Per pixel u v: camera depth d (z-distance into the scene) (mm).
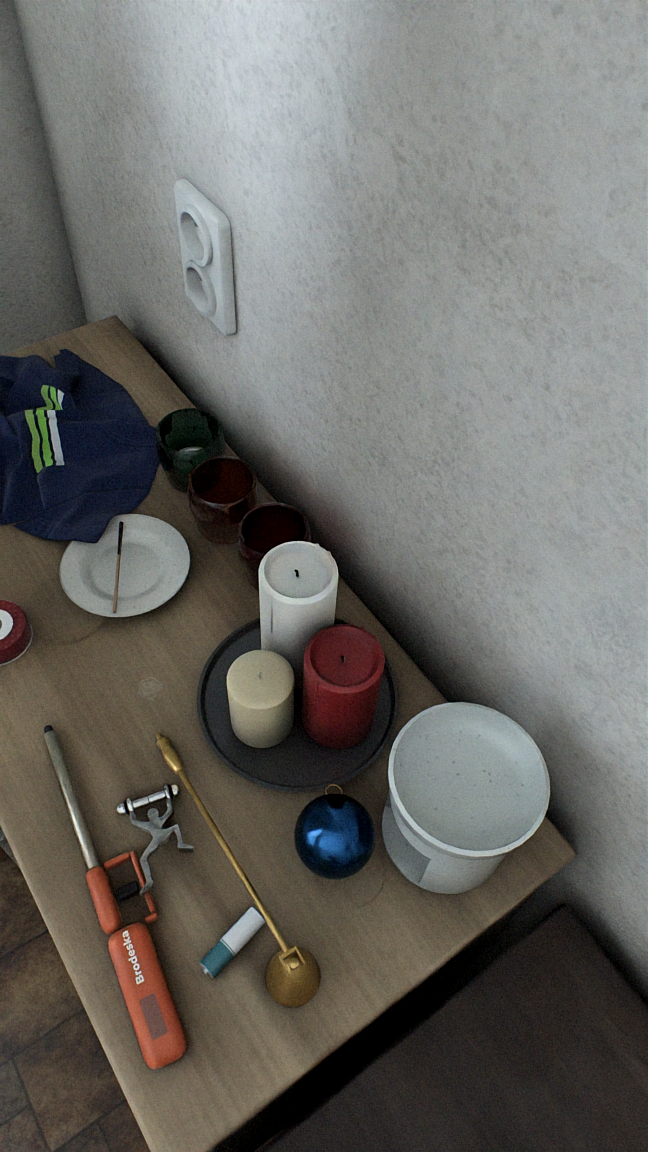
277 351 692
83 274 1073
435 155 430
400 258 494
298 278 607
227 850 556
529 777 529
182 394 880
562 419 438
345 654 582
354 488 685
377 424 606
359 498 686
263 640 633
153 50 638
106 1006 525
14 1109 1150
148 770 622
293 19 478
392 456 608
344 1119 560
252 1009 527
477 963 977
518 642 576
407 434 577
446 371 506
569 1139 558
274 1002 530
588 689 530
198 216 672
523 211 397
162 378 894
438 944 555
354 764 625
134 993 515
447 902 572
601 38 323
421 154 438
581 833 623
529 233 400
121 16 658
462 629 637
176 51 609
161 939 551
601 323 387
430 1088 573
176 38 600
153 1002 511
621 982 619
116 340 930
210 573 737
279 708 584
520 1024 599
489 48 371
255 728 601
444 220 446
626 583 454
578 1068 584
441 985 898
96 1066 1185
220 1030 520
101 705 654
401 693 670
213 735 635
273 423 767
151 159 732
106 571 728
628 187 343
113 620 703
